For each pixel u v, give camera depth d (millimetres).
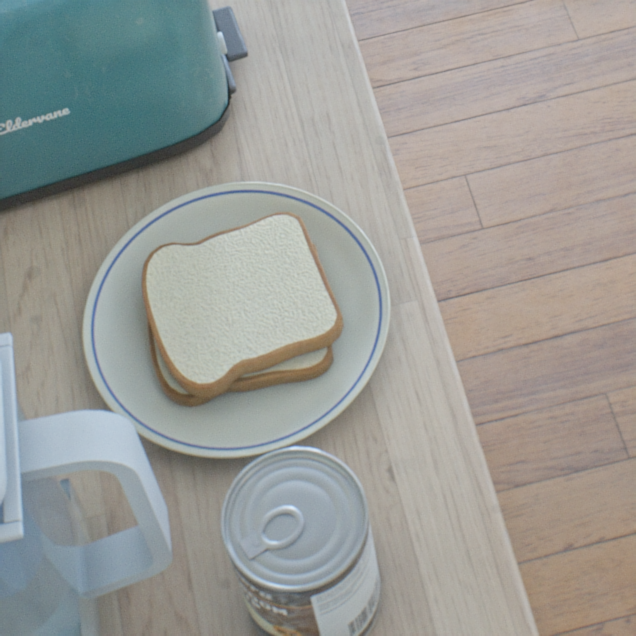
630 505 1847
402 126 2191
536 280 2031
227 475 988
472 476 973
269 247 1045
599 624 1770
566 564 1813
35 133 1060
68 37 1004
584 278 2027
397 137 2181
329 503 859
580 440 1899
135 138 1095
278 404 1004
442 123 2188
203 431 994
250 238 1050
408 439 991
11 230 1109
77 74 1030
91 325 1037
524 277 2035
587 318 1993
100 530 974
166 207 1086
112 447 805
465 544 949
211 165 1126
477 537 951
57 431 805
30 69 1014
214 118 1119
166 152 1117
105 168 1109
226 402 1010
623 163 2123
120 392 1010
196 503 979
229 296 1025
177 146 1117
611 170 2119
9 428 788
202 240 1052
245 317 1015
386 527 959
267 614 871
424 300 1048
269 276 1032
